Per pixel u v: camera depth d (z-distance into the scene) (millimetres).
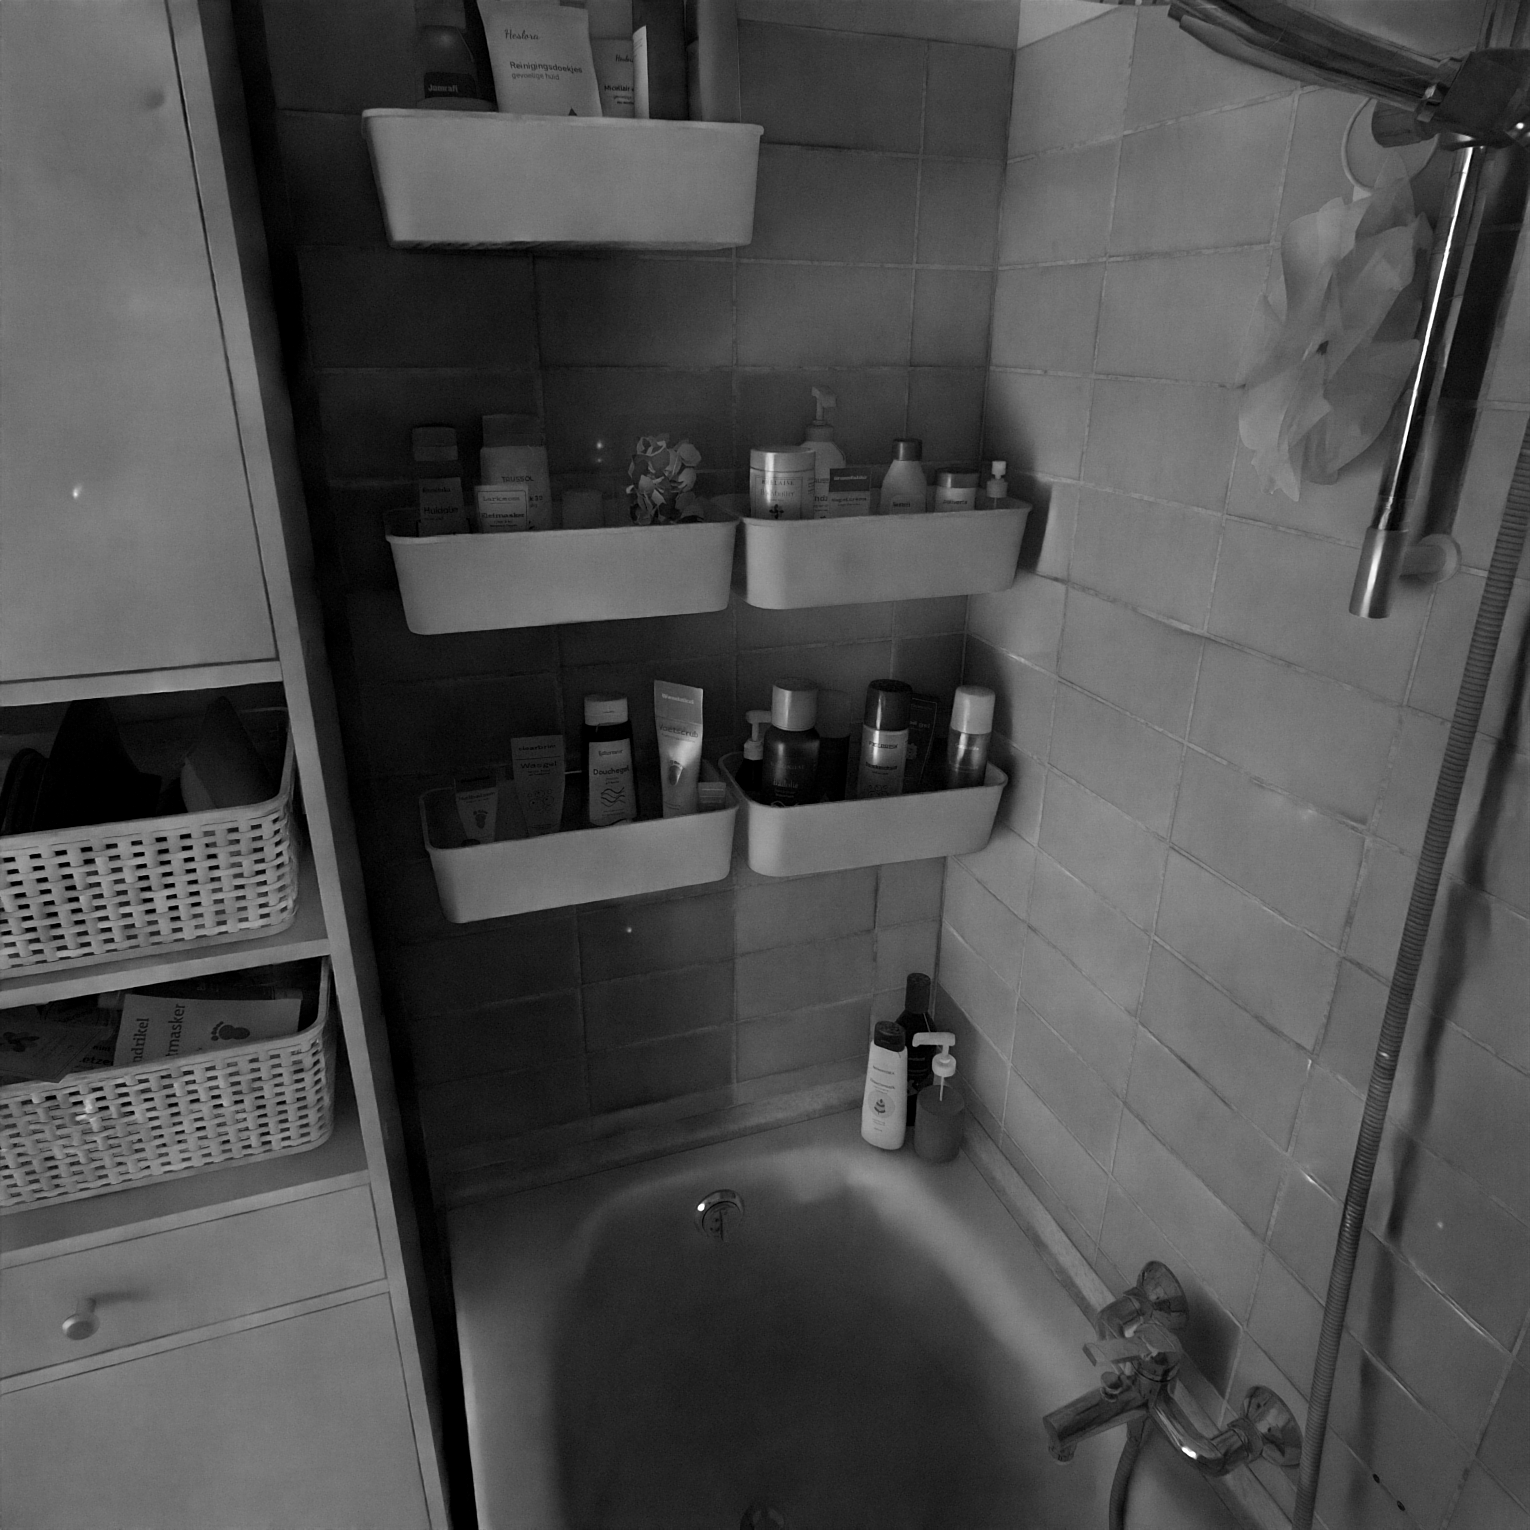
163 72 698
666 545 978
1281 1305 931
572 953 1280
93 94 690
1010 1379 1221
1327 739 812
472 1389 1101
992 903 1325
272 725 1168
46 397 741
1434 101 551
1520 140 552
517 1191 1351
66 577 785
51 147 692
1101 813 1093
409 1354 1166
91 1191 1018
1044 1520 1174
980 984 1380
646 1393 1418
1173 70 875
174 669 833
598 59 890
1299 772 841
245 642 844
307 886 1080
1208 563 907
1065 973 1190
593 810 1154
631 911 1287
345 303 952
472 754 1146
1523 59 567
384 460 1010
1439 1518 798
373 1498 1227
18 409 738
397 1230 1100
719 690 1220
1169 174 893
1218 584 899
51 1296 992
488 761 1155
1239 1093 950
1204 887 960
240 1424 1123
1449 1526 791
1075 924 1160
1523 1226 707
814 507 1096
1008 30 1071
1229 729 907
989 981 1356
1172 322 911
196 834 925
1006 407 1165
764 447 1037
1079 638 1090
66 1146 992
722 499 1121
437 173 811
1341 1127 844
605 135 838
